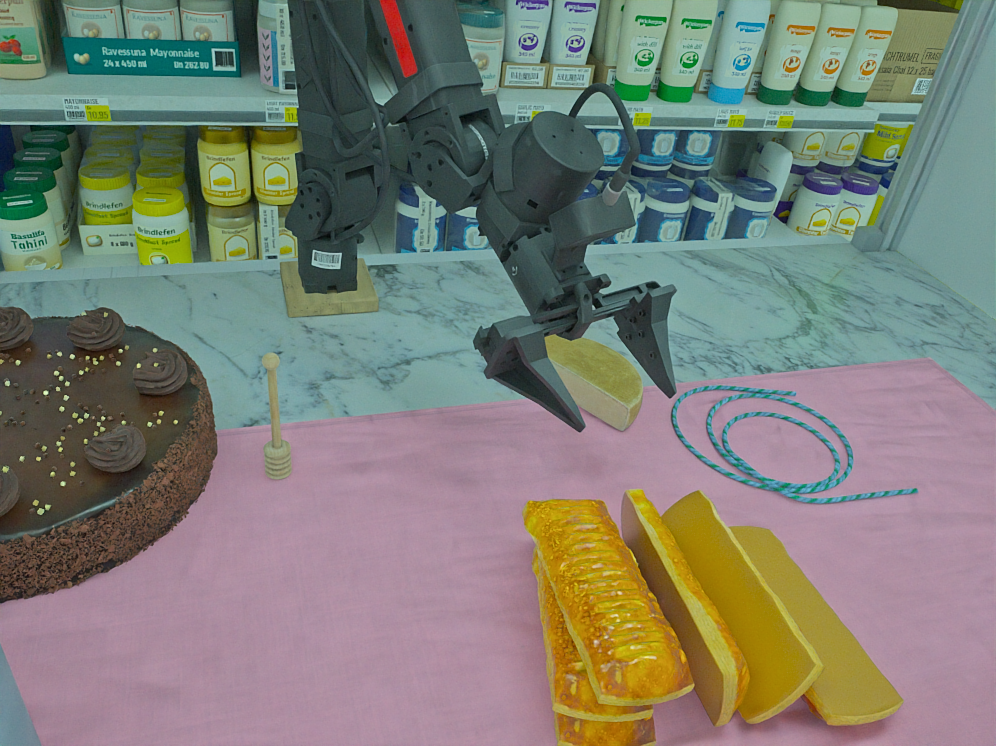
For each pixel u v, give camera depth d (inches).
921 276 41.71
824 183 72.53
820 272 40.78
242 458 25.30
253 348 30.24
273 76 49.97
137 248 54.97
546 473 26.24
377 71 57.04
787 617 19.66
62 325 26.49
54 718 17.86
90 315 25.44
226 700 18.67
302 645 20.08
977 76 38.32
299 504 23.97
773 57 59.01
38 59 47.87
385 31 24.99
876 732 19.75
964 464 28.97
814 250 42.90
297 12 27.06
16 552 19.43
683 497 23.43
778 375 32.47
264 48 49.28
